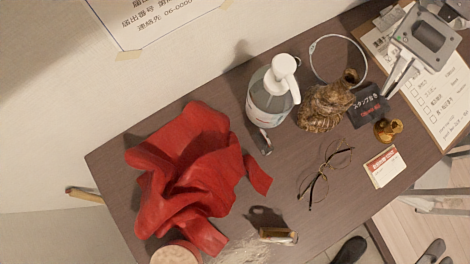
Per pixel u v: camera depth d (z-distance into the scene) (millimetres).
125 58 298
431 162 474
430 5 349
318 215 460
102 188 469
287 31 487
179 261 390
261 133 413
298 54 513
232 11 337
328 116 445
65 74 265
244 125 488
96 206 929
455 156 1141
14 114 263
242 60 504
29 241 513
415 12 353
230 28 375
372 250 1329
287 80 307
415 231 1303
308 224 457
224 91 500
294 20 458
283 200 465
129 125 486
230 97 497
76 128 380
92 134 429
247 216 461
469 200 1326
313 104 428
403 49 373
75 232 712
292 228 456
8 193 419
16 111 261
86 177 600
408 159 475
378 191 466
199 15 306
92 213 872
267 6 369
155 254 392
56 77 259
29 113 280
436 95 495
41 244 547
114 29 246
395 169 466
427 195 914
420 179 1106
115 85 344
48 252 555
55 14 191
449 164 1117
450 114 488
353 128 487
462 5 265
